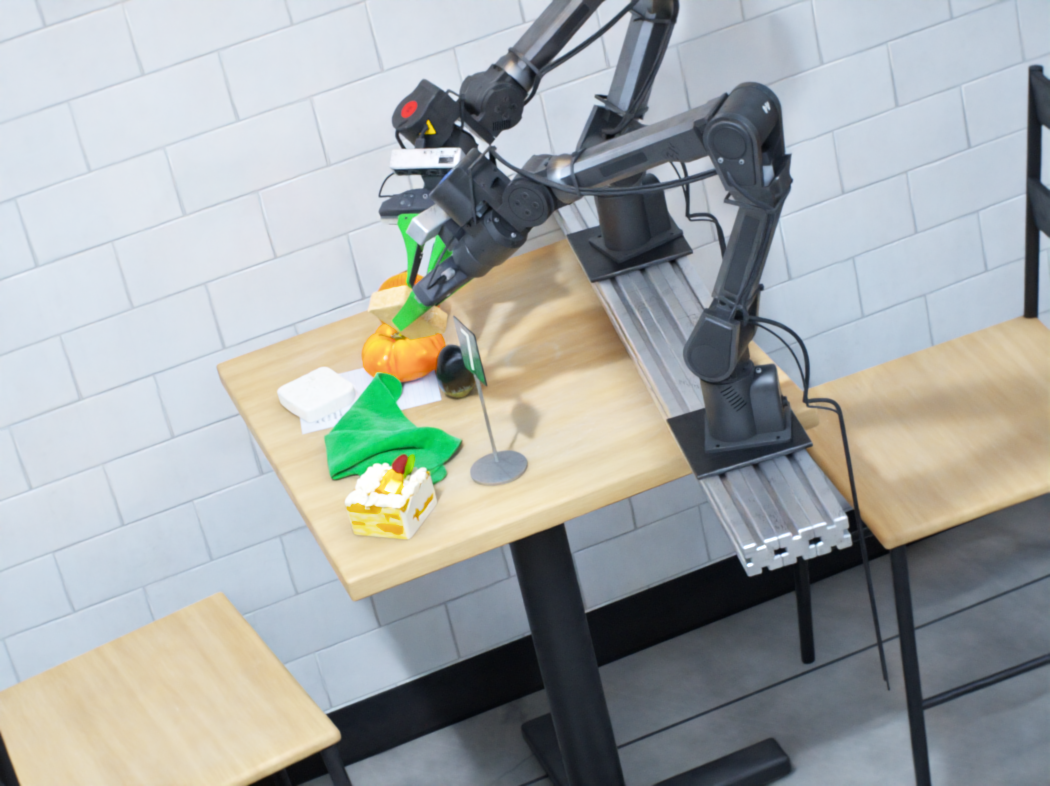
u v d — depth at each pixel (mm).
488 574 4243
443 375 3619
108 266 3825
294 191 3870
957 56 4134
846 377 4054
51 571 3993
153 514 4011
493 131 3597
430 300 3353
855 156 4148
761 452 3314
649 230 3782
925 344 4334
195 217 3837
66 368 3868
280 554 4107
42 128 3710
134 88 3730
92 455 3937
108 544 4005
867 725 4134
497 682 4325
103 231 3800
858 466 3861
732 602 4411
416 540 3390
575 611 3810
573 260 3889
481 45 3871
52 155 3730
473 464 3497
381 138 3880
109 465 3952
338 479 3539
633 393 3570
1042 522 4464
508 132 3941
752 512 3226
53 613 4022
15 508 3932
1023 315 4097
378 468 3440
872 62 4091
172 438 3970
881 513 3758
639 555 4322
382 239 3946
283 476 3575
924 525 3719
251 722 3650
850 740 4114
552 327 3748
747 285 3217
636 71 3681
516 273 3890
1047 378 3949
